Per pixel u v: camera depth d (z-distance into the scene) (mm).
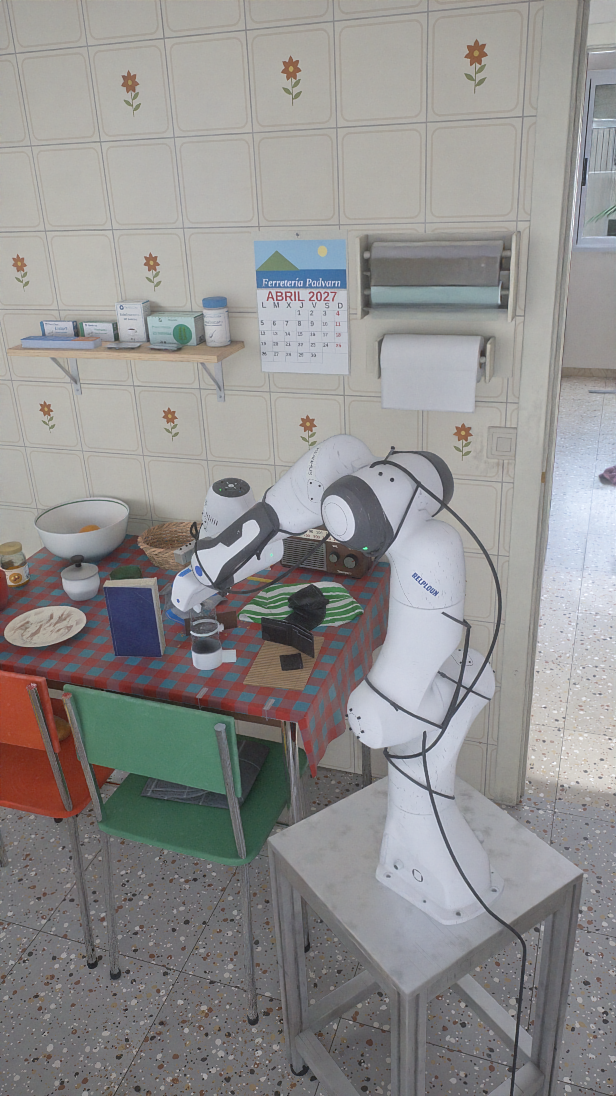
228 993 1973
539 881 1415
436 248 1848
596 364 6745
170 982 2007
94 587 2151
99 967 2053
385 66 1785
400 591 1210
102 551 2307
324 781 2616
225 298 2071
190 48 1898
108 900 1942
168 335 2135
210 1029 1895
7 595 2123
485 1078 1767
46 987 2011
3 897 2263
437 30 1726
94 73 1992
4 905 2239
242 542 1407
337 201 1933
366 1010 1918
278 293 2065
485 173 1808
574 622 3395
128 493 2476
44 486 2569
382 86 1802
